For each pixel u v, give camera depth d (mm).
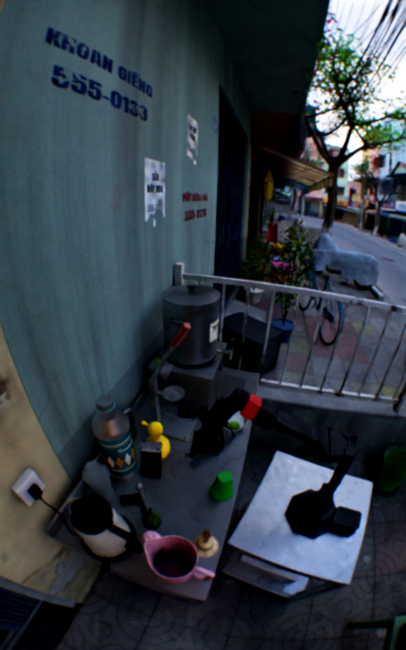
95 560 545
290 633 589
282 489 867
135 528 668
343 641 441
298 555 611
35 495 516
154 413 1062
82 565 785
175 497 785
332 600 716
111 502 746
